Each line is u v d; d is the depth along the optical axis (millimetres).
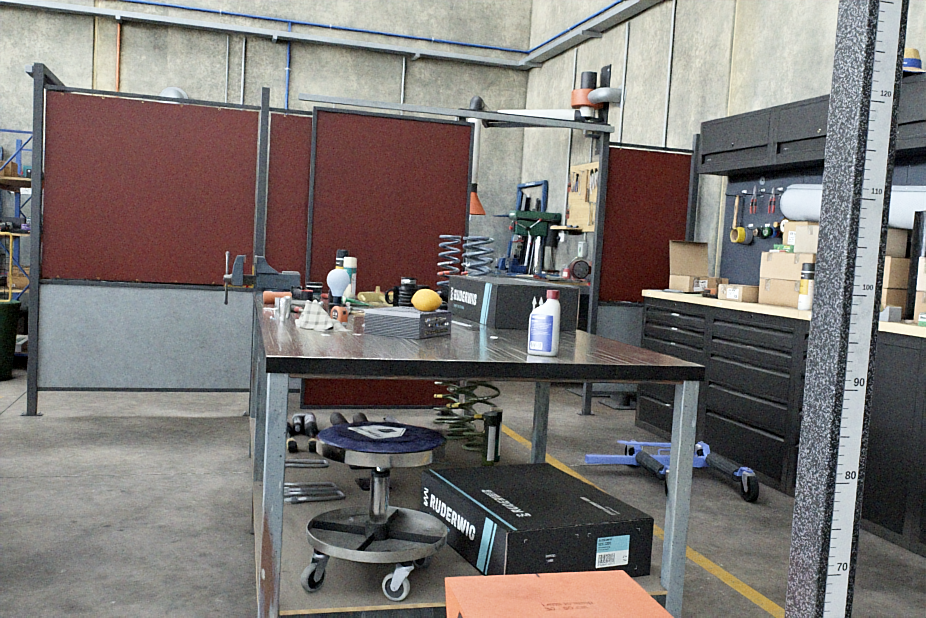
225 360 5363
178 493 3733
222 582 2811
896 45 876
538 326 2397
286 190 5381
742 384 4675
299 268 5446
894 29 874
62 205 5020
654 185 6117
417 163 5554
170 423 5071
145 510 3483
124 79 8560
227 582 2813
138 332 5201
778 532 3679
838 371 894
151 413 5314
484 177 9728
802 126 4773
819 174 4977
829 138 917
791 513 3973
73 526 3250
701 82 6275
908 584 3155
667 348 5447
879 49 872
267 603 2141
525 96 9785
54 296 5049
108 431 4784
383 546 2302
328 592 2277
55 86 4945
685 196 6196
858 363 897
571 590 1188
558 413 6100
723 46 6019
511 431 5402
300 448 3811
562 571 2406
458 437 4101
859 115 875
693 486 4346
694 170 6172
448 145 5603
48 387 5073
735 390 4763
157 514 3443
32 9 8271
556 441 5194
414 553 2217
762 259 4745
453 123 5589
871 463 3754
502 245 9860
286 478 3326
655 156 6099
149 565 2917
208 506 3580
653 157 6095
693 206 6195
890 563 3371
